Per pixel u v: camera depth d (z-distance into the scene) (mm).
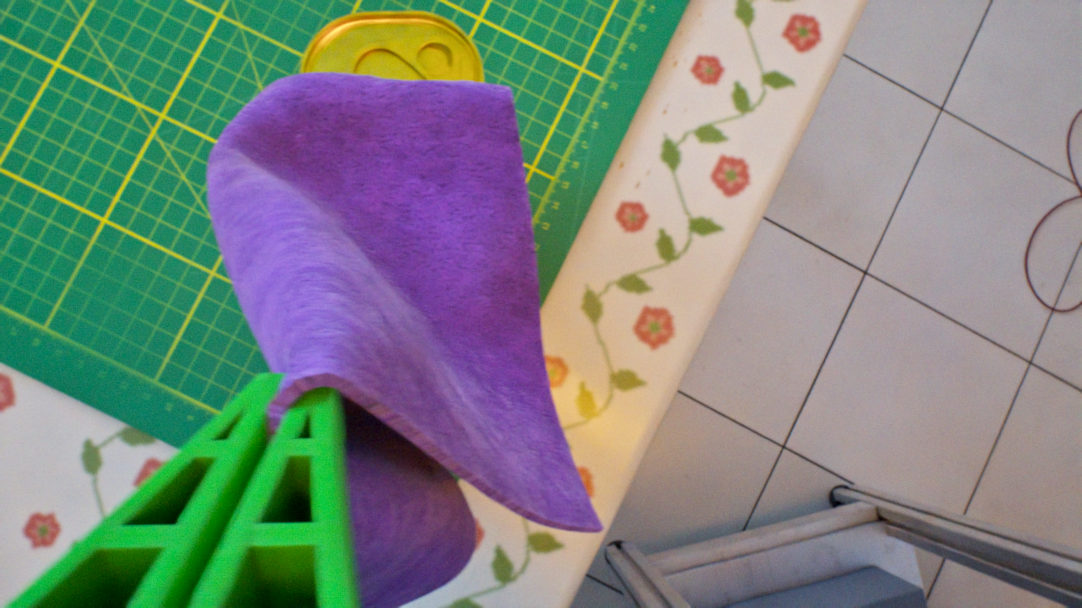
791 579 920
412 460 167
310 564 74
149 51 306
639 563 922
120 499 293
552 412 221
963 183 1140
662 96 323
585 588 1048
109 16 306
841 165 1129
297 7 312
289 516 86
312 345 103
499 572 301
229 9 310
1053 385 1123
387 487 134
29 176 298
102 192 300
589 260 315
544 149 314
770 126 326
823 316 1106
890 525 923
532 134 314
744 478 1077
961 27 1163
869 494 1006
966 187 1140
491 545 302
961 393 1111
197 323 298
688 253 318
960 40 1161
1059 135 1159
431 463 183
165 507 82
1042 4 1176
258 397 98
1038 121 1158
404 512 138
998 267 1133
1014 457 1109
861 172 1130
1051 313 1134
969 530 776
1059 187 1151
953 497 1097
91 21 305
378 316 132
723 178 322
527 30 318
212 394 296
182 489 84
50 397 295
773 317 1101
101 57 304
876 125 1138
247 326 299
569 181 314
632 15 322
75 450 294
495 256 222
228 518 82
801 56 329
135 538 74
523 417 211
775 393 1091
